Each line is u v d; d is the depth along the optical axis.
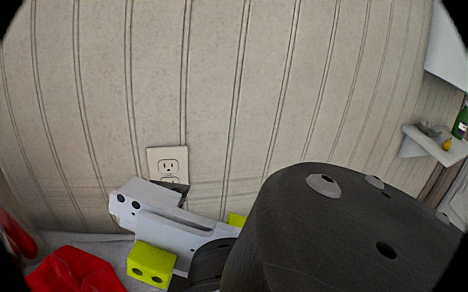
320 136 0.439
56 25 0.206
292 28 0.307
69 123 0.287
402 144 0.571
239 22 0.285
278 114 0.384
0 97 0.213
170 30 0.267
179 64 0.296
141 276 0.118
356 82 0.392
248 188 0.460
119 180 0.367
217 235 0.128
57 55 0.229
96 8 0.218
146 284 0.318
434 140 0.460
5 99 0.219
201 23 0.273
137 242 0.131
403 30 0.352
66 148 0.305
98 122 0.303
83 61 0.250
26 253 0.243
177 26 0.267
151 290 0.310
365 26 0.330
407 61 0.401
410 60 0.402
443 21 0.313
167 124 0.339
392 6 0.315
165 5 0.247
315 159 0.471
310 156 0.461
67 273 0.261
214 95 0.335
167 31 0.267
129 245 0.383
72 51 0.236
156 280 0.120
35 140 0.277
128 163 0.355
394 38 0.358
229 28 0.287
